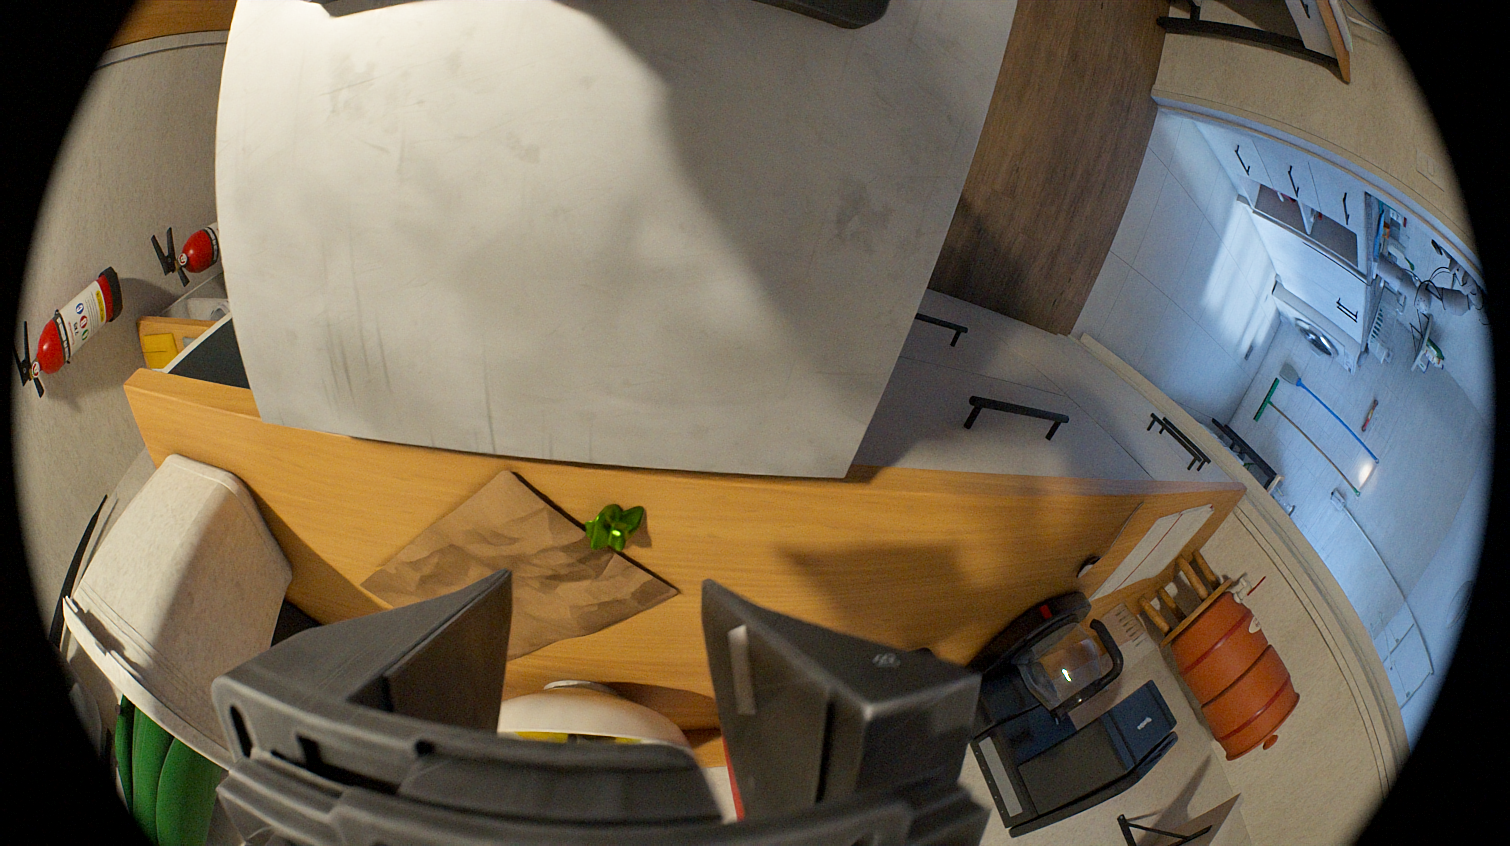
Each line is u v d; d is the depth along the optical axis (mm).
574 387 166
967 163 141
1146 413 896
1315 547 1334
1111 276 1309
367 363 139
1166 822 385
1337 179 364
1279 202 915
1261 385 2019
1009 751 462
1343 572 1008
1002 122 954
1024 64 852
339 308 123
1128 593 709
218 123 59
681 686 436
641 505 263
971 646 557
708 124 122
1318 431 1457
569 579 273
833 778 50
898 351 184
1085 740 355
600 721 313
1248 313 1640
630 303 152
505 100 103
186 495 137
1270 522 619
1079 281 1298
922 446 407
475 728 62
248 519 185
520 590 288
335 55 72
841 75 118
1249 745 333
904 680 54
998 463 422
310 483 205
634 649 368
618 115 115
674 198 134
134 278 278
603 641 353
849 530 315
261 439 177
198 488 148
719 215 140
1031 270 1243
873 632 435
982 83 122
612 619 312
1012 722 503
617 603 297
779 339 171
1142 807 438
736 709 84
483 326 144
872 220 150
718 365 173
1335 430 1293
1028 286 1277
